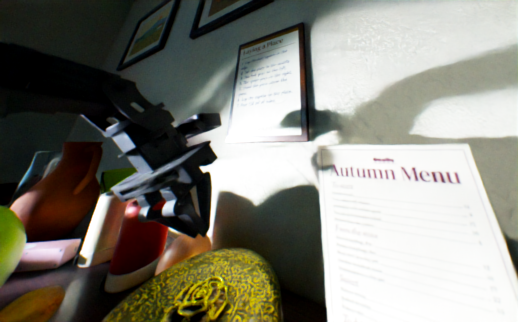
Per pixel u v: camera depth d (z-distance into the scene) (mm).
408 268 124
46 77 117
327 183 168
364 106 275
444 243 120
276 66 381
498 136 193
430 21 271
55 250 264
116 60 1170
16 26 991
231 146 382
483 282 107
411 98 247
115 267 226
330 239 151
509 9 227
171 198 157
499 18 229
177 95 580
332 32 356
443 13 265
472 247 114
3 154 893
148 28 1013
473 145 200
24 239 190
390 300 122
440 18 265
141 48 943
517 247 161
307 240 248
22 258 252
